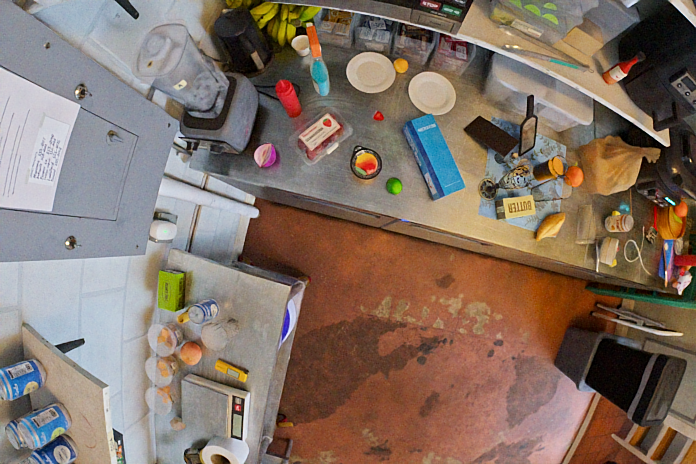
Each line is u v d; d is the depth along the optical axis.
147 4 0.517
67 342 0.502
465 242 1.228
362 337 1.751
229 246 1.597
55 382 0.349
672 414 0.898
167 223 0.836
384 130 0.939
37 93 0.269
